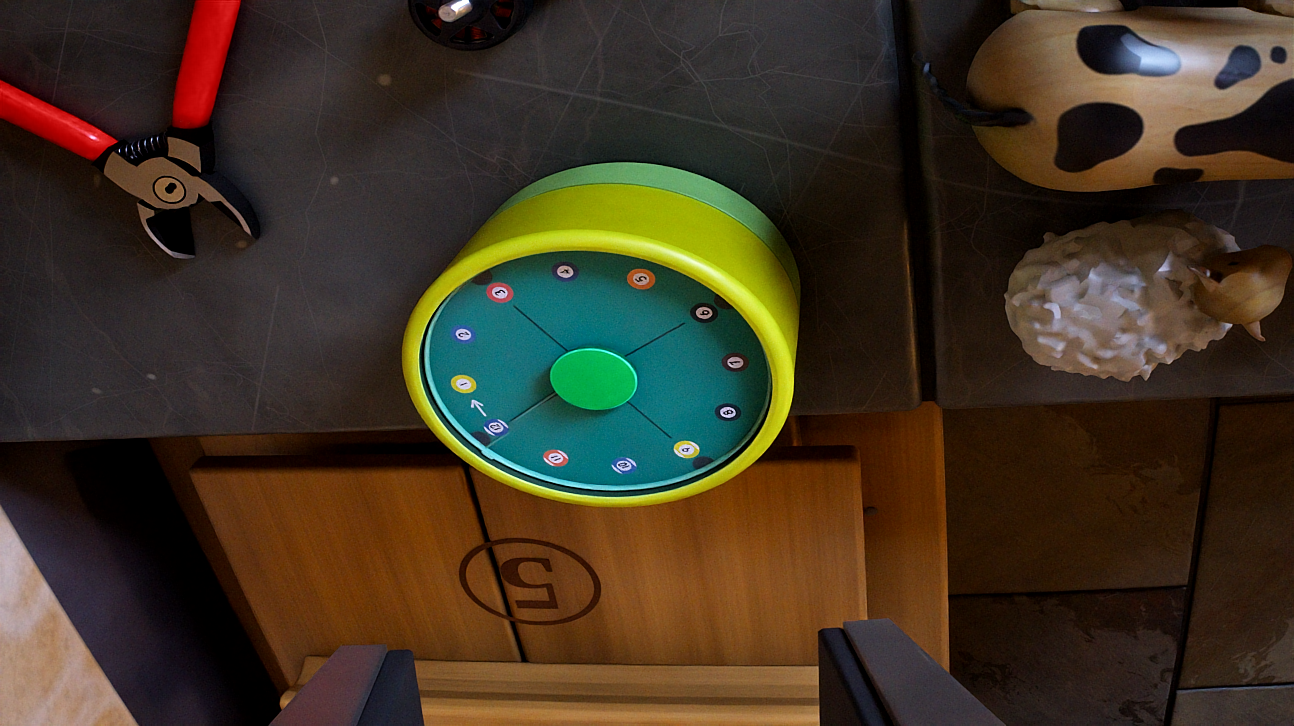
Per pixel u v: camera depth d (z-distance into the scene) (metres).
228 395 0.387
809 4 0.294
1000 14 0.289
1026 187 0.315
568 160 0.326
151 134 0.336
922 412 0.475
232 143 0.335
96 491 0.522
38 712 0.465
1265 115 0.228
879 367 0.351
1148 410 0.935
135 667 0.535
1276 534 0.989
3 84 0.327
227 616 0.619
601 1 0.300
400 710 0.088
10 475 0.467
